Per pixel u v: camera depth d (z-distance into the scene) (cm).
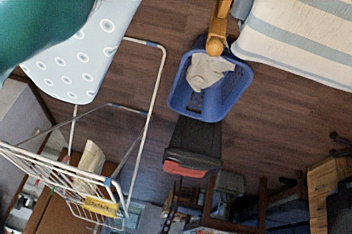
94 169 123.3
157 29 126.4
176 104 145.7
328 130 162.6
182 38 127.8
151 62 149.4
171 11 114.8
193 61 132.2
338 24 47.5
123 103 198.3
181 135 163.4
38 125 235.2
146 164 313.9
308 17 48.3
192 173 161.4
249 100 157.4
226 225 227.4
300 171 227.2
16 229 324.9
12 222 331.3
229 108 130.3
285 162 220.9
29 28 9.0
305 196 211.9
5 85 194.0
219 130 169.8
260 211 239.5
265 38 55.8
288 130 175.1
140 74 161.8
